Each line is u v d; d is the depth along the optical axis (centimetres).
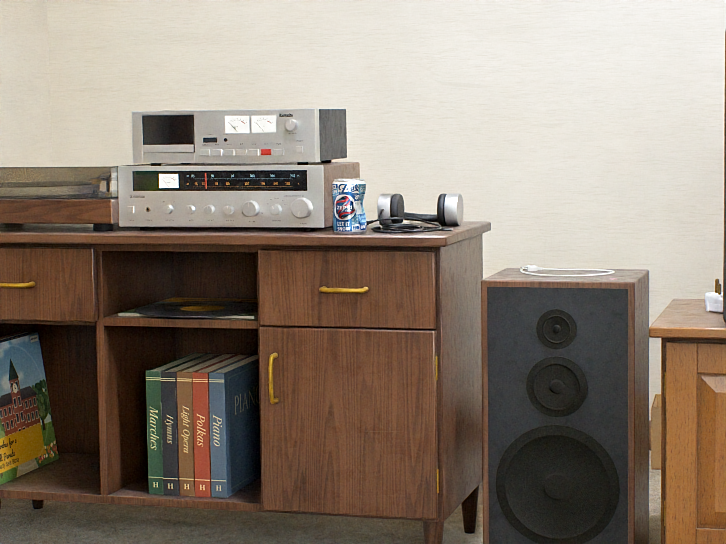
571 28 470.2
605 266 473.7
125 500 364.1
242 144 356.5
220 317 357.7
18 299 364.5
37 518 402.6
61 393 411.7
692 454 323.0
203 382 360.2
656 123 466.1
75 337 409.3
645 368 358.3
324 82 491.6
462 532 383.9
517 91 476.1
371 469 345.6
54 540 381.8
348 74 489.4
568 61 471.3
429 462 342.0
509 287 344.2
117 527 392.8
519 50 474.8
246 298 395.3
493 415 347.6
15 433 387.0
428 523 346.3
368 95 488.3
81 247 360.7
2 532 390.0
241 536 382.8
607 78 468.7
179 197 358.9
